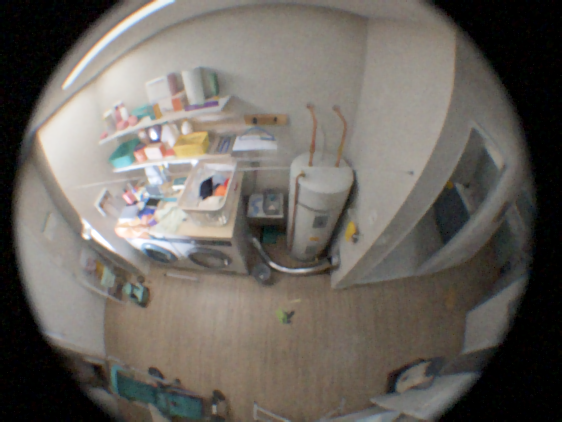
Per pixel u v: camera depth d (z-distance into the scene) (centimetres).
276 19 66.8
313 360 148.3
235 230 162.5
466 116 31.1
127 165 129.2
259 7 57.2
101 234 126.6
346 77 99.6
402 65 50.4
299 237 178.1
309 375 137.2
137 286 169.0
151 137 127.5
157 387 73.1
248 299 192.4
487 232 107.7
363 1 23.7
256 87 111.2
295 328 171.9
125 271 203.3
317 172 130.0
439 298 165.5
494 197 60.9
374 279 198.5
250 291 198.0
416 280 189.7
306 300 190.4
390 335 153.0
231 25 69.1
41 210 52.3
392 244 109.9
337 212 145.7
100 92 80.0
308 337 165.0
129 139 135.8
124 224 142.2
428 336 136.0
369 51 74.9
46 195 62.6
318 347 157.2
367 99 99.9
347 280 172.1
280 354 154.5
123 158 120.7
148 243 157.9
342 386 122.8
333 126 134.3
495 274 135.8
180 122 130.6
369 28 58.8
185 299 189.1
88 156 98.9
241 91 113.4
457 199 179.0
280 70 100.3
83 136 83.6
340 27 66.6
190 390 116.2
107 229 136.7
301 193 133.2
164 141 127.1
